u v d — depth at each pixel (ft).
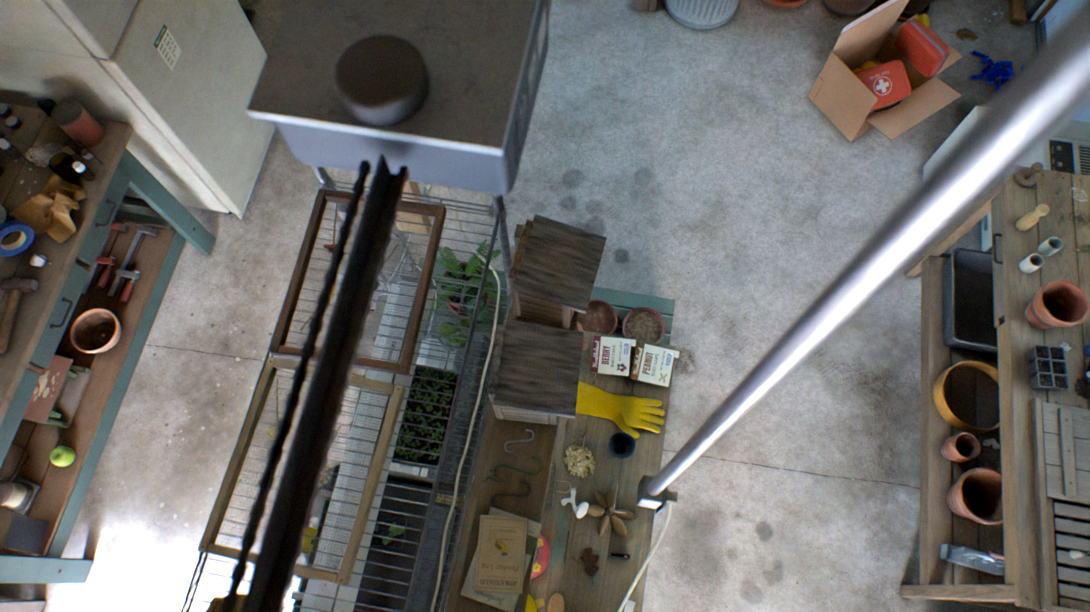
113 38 8.099
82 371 9.891
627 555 6.954
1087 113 11.238
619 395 7.904
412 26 2.542
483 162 2.554
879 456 10.404
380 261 2.442
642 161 12.132
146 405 10.741
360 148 2.619
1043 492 7.344
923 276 10.721
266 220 11.797
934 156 11.615
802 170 12.050
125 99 8.837
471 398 8.596
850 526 10.072
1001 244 8.677
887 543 9.990
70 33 7.775
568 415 4.864
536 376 4.915
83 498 9.741
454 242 11.635
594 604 7.197
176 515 10.189
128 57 8.384
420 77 2.353
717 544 10.002
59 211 8.337
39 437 9.703
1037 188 8.638
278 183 12.035
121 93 8.724
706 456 10.422
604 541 7.404
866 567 9.884
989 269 10.471
